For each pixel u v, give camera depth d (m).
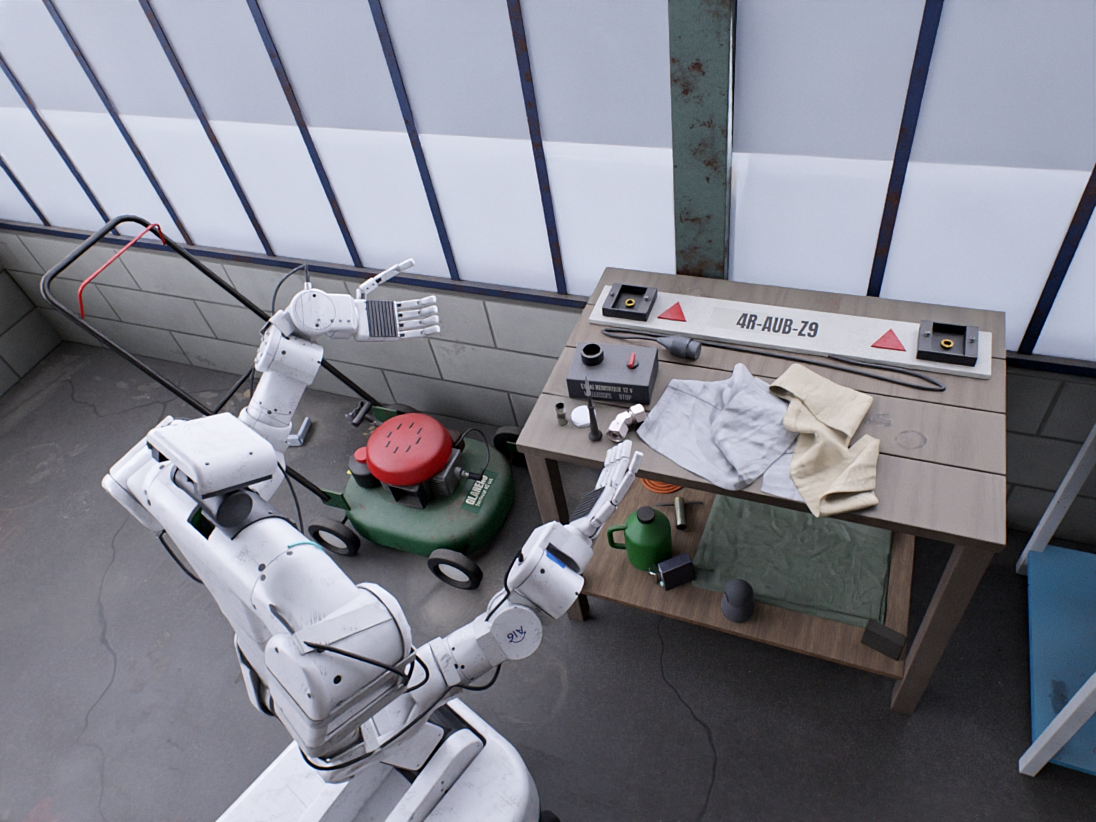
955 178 1.582
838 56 1.491
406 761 1.483
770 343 1.699
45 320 3.388
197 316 2.933
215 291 2.766
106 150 2.479
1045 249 1.624
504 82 1.788
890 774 1.823
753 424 1.534
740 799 1.831
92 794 2.060
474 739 1.592
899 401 1.556
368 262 2.421
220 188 2.416
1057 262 1.627
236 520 0.923
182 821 1.979
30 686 2.308
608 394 1.649
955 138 1.525
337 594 0.903
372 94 1.947
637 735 1.963
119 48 2.140
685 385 1.642
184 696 2.214
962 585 1.459
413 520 2.337
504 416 2.693
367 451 2.313
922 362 1.599
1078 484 1.808
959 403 1.531
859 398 1.561
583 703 2.037
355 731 1.031
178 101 2.207
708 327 1.761
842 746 1.879
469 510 2.330
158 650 2.329
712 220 1.807
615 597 2.034
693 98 1.608
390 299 2.446
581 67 1.694
